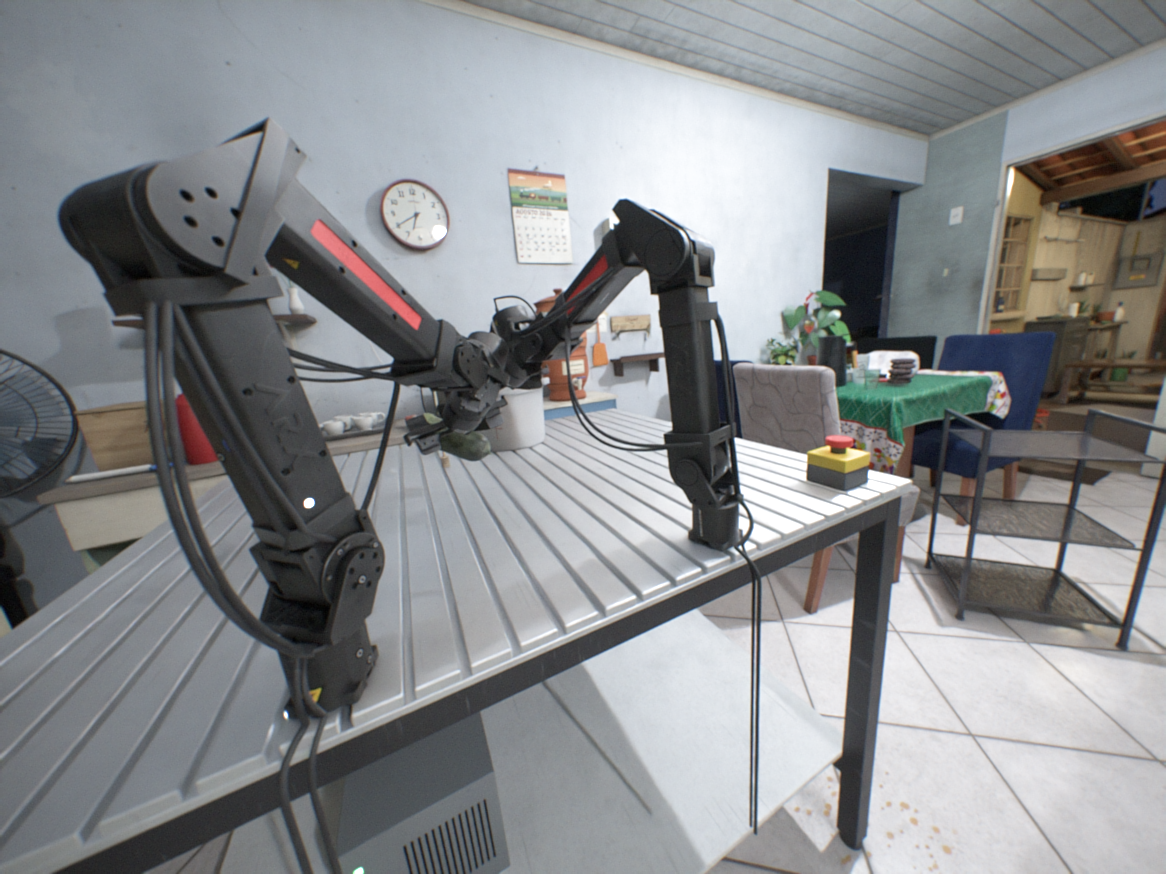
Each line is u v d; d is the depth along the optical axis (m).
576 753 0.865
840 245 6.492
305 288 0.335
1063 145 2.543
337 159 1.475
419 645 0.378
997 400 2.062
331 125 1.452
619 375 2.124
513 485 0.791
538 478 0.820
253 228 0.244
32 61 1.134
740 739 0.866
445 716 0.357
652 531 0.567
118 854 0.266
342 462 1.079
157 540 0.670
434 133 1.602
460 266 1.728
